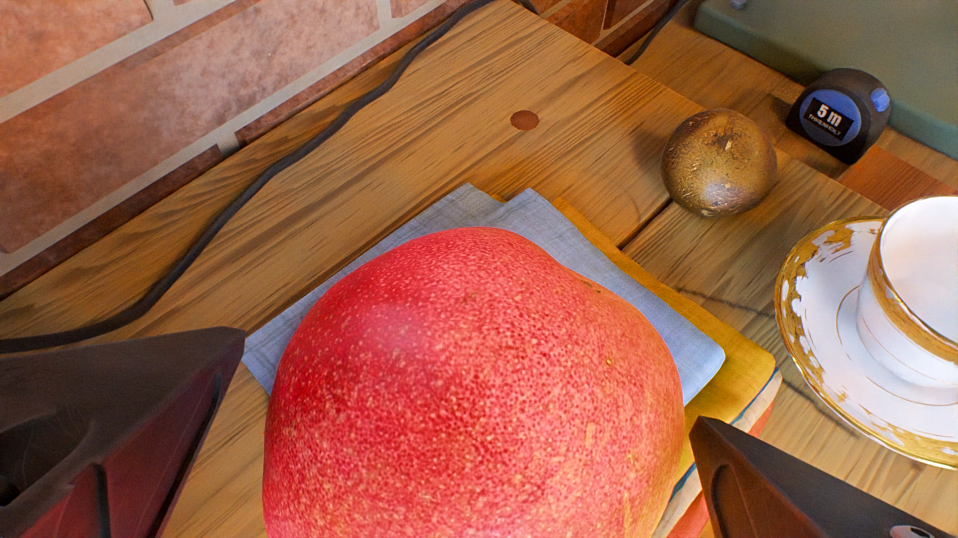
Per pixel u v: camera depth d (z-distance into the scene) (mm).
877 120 557
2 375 78
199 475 285
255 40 363
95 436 68
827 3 677
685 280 338
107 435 69
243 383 309
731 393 281
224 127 390
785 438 292
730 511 106
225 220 357
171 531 273
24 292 338
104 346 93
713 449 113
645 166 382
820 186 372
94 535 68
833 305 315
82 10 288
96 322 328
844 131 573
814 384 281
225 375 106
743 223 358
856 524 88
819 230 327
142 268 345
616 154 387
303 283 339
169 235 357
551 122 402
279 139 396
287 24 372
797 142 611
